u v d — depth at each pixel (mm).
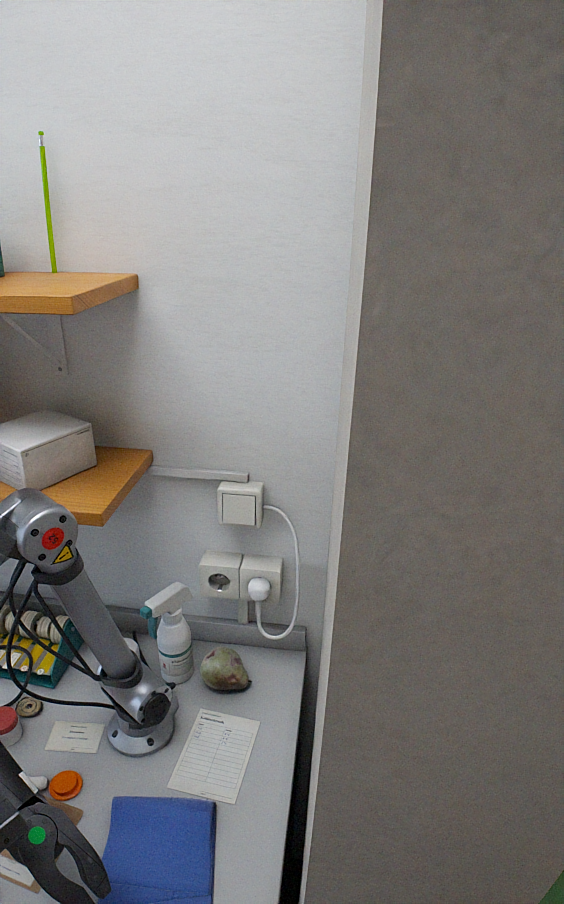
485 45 95
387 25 95
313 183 671
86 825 678
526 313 116
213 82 630
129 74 633
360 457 136
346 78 614
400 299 118
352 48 598
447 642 159
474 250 112
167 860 636
